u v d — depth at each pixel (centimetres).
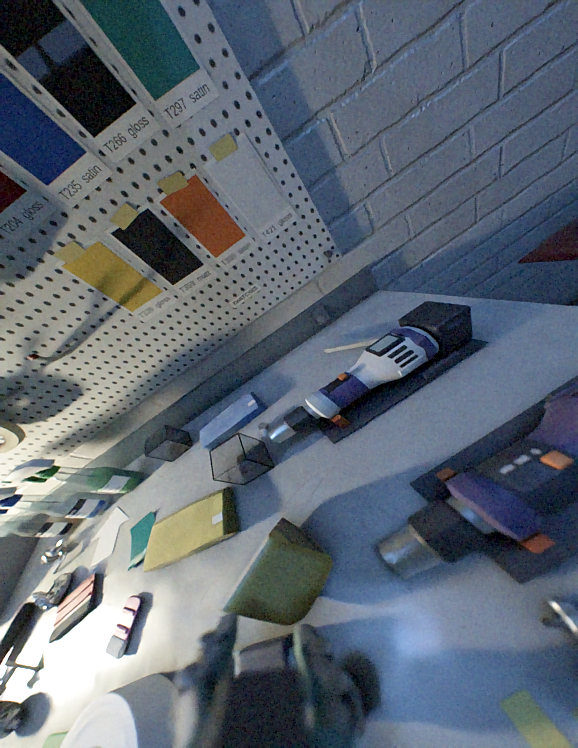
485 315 40.5
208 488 46.5
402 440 33.0
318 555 25.8
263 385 62.5
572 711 15.1
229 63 32.4
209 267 46.9
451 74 43.4
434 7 37.3
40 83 28.1
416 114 45.2
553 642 17.1
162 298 47.2
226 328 56.3
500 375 32.2
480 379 33.2
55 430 56.2
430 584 22.2
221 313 53.6
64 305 42.1
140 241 40.5
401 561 19.7
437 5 37.3
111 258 40.4
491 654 18.0
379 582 24.1
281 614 23.6
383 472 31.4
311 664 13.3
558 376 28.5
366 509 29.4
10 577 58.4
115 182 35.3
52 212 34.7
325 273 58.7
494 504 18.0
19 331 42.0
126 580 41.3
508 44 43.8
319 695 12.1
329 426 40.5
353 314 63.6
